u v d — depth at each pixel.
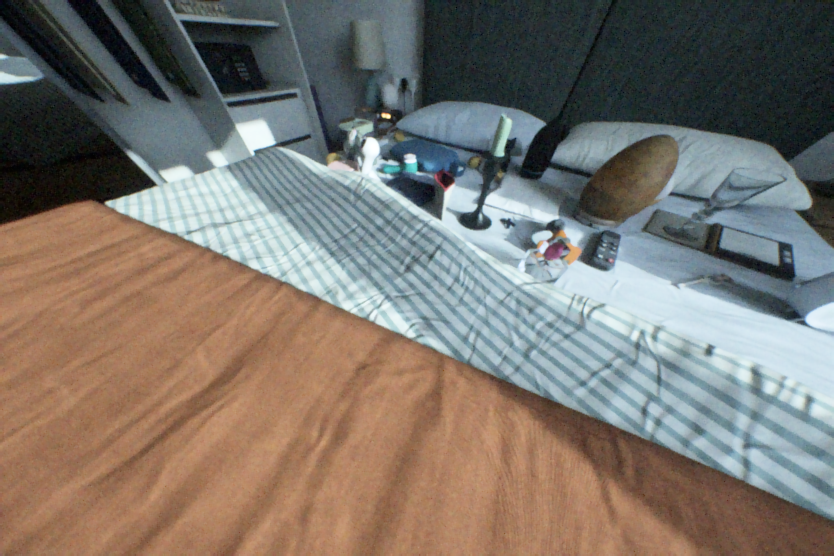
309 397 0.240
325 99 1.808
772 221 0.614
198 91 1.360
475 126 0.886
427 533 0.177
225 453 0.208
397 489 0.193
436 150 0.827
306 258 0.408
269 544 0.173
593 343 0.291
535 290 0.358
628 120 0.933
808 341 0.379
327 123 1.965
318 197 0.549
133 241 0.408
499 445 0.214
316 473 0.199
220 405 0.234
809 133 0.762
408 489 0.193
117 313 0.308
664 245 0.546
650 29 0.783
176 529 0.178
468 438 0.217
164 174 1.589
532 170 0.753
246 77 1.414
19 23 0.867
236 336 0.287
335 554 0.170
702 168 0.632
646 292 0.445
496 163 0.461
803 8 0.655
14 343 0.279
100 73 1.047
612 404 0.248
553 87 0.991
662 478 0.200
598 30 0.848
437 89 1.247
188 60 1.210
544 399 0.242
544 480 0.198
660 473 0.203
